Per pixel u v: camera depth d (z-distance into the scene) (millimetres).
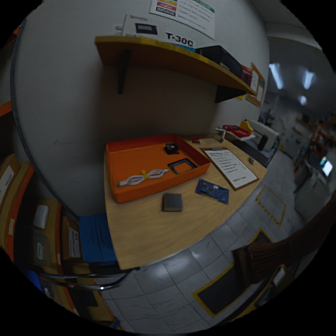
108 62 286
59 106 311
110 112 445
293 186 1300
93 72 315
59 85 265
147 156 470
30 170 268
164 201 281
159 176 366
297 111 2253
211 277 411
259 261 273
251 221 911
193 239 193
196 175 374
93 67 303
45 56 145
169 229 217
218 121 793
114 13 173
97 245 438
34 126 268
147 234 200
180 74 475
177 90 521
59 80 253
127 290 291
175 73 463
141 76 414
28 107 208
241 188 341
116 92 409
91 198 660
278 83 1970
